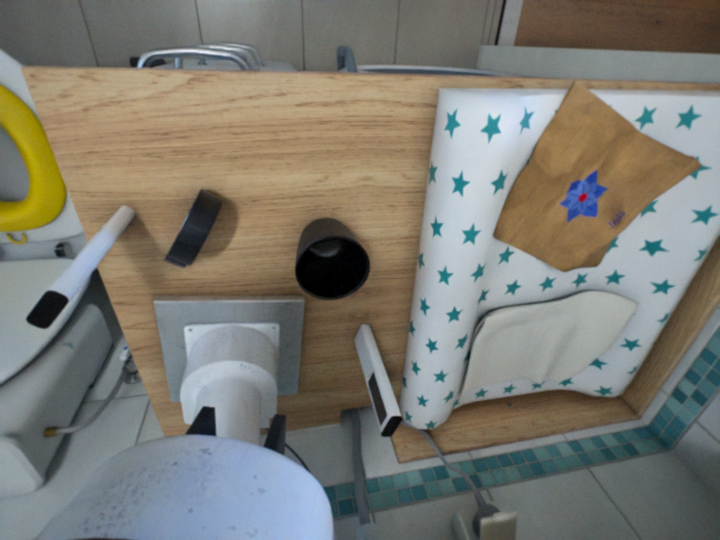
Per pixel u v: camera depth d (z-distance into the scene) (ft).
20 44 3.316
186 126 1.305
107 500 0.282
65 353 2.259
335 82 1.327
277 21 3.613
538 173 1.547
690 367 2.154
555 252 1.810
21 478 1.850
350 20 3.730
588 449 2.280
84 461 2.105
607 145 1.559
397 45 3.933
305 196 1.527
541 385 2.427
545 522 1.918
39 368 2.108
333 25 3.723
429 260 1.630
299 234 1.612
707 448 2.089
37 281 2.572
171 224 1.476
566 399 2.525
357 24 3.760
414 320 1.880
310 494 0.332
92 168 1.314
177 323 1.663
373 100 1.385
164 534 0.255
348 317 1.913
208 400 1.447
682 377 2.206
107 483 0.299
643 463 2.212
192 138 1.329
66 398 2.196
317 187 1.517
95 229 1.427
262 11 3.548
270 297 1.723
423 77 1.378
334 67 3.923
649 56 2.260
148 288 1.602
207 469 0.307
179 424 2.076
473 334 1.974
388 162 1.522
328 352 2.015
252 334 1.700
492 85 1.443
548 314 1.996
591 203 1.708
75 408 2.280
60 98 1.189
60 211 2.766
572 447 2.289
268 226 1.564
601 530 1.894
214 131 1.331
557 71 3.007
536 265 1.862
